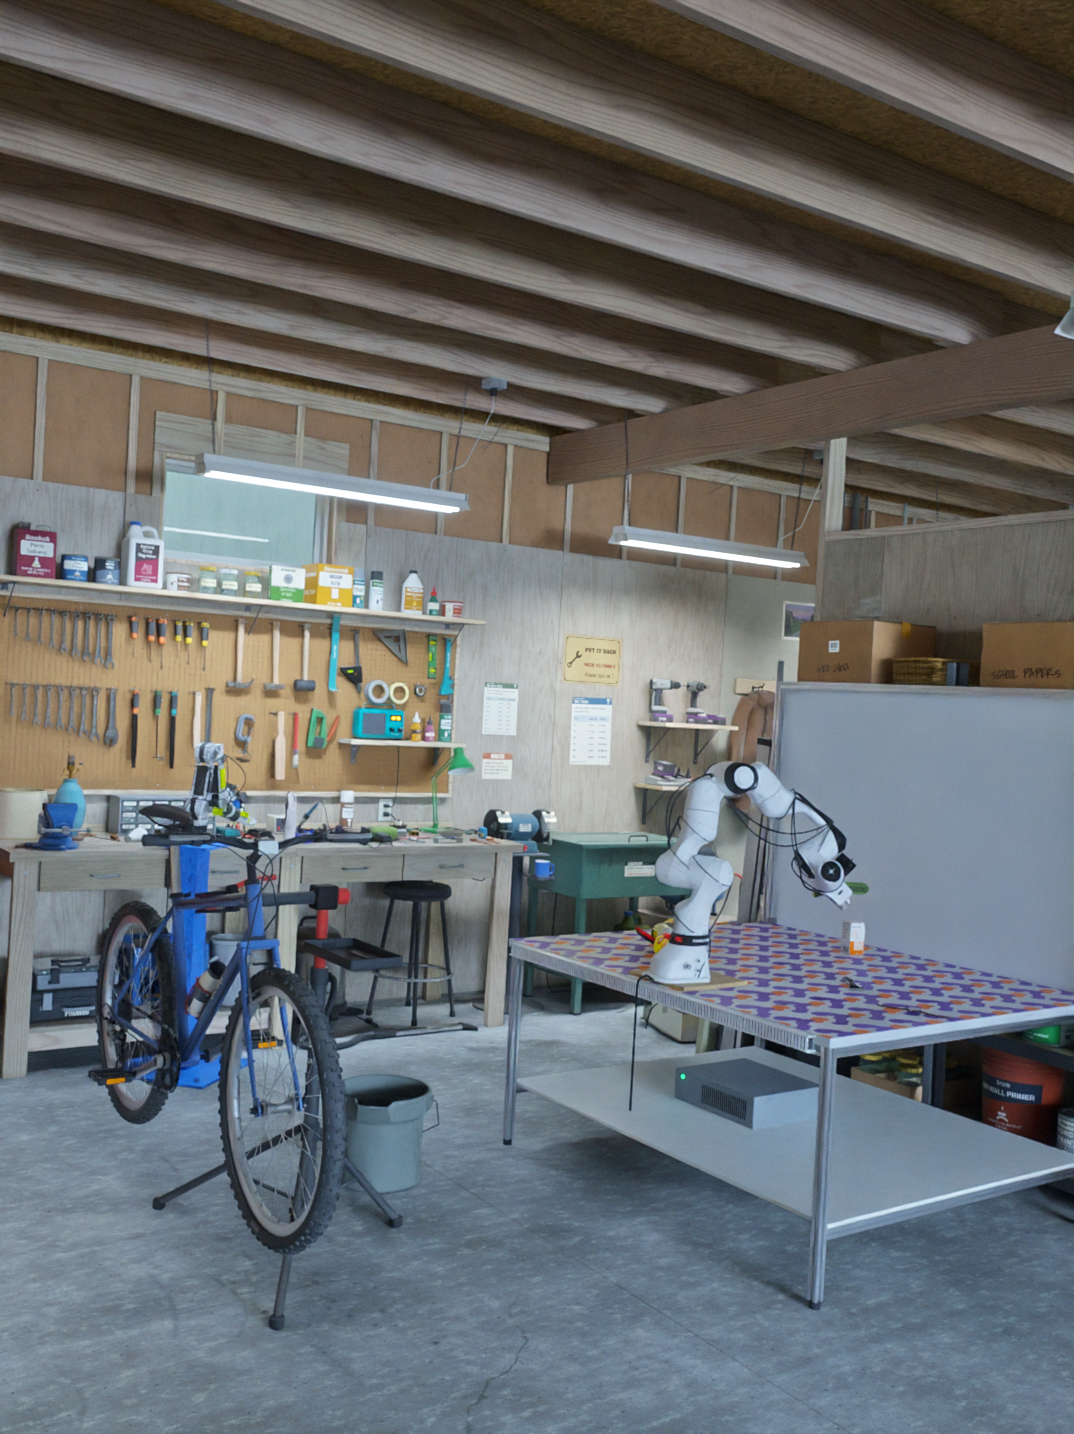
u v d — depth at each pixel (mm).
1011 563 5391
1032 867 4681
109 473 6182
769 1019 3872
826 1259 4061
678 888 7364
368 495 5833
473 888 7349
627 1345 3444
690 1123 4553
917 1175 4168
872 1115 4770
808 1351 3470
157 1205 4144
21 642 5958
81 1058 5739
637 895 7206
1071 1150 4602
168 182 4087
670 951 4301
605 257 5002
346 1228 4085
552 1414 3093
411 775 7077
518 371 6256
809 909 5499
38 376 5975
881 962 4891
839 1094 5010
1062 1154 4463
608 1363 3345
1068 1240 4332
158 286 5309
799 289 4720
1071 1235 4377
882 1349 3506
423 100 3870
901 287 5006
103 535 6160
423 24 3178
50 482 6021
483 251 4709
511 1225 4179
